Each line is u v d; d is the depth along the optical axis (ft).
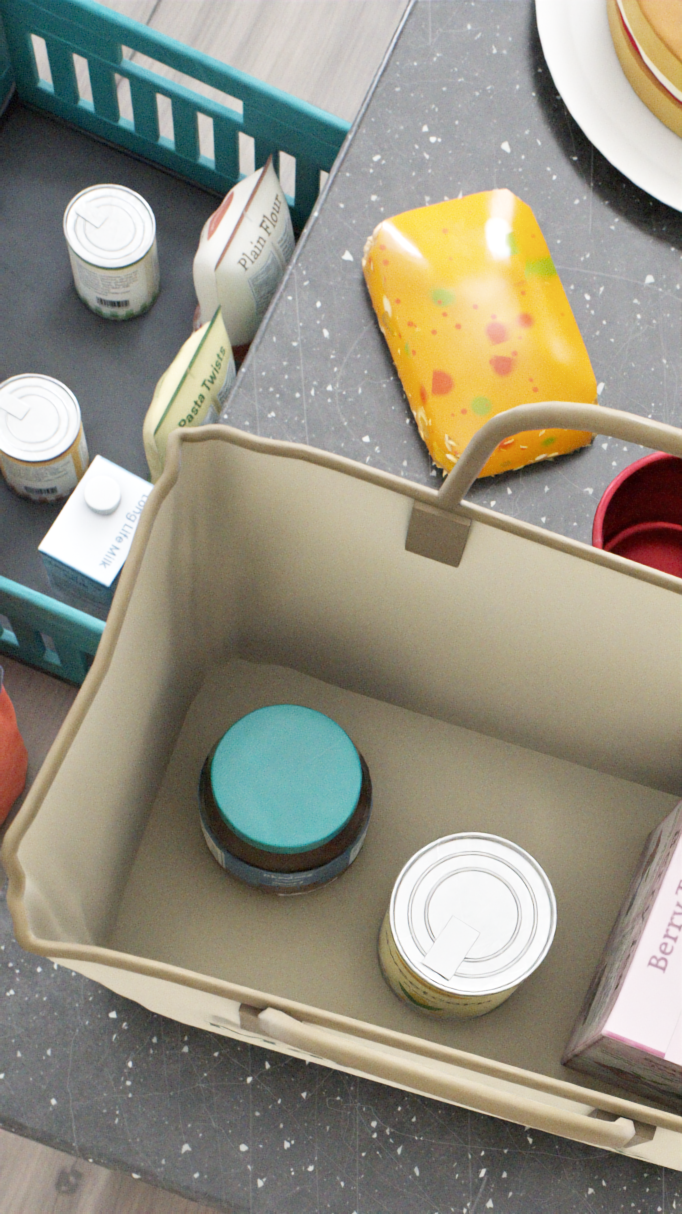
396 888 2.997
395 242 3.378
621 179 3.604
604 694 3.094
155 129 6.309
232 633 3.279
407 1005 3.302
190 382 5.822
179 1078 3.247
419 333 3.362
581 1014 3.322
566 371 3.395
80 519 5.704
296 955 3.294
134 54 6.616
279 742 3.010
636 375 3.554
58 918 2.816
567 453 3.492
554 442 3.434
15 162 6.456
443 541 2.727
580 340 3.407
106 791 2.911
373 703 3.376
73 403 6.016
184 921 3.272
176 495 2.726
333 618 3.112
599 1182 3.335
